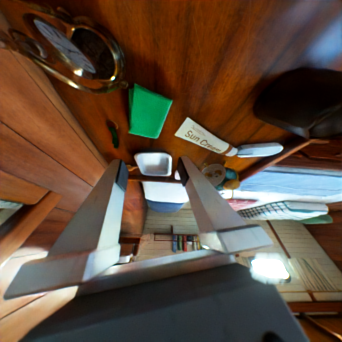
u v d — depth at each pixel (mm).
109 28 117
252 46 125
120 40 124
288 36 118
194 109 191
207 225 62
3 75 119
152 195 778
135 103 175
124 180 92
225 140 252
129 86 164
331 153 751
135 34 120
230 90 164
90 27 111
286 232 1601
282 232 1595
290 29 114
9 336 155
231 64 139
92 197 64
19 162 142
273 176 663
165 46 127
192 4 103
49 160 178
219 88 163
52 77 157
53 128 178
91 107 194
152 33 119
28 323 178
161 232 1430
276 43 123
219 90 165
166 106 176
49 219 190
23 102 138
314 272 1225
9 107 127
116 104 188
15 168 139
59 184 201
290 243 1497
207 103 182
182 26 115
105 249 52
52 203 171
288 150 247
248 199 1125
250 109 188
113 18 112
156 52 132
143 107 180
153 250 1283
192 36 120
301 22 110
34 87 147
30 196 141
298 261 1294
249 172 351
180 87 163
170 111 196
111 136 252
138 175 425
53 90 171
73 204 239
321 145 838
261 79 152
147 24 114
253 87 160
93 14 110
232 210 63
